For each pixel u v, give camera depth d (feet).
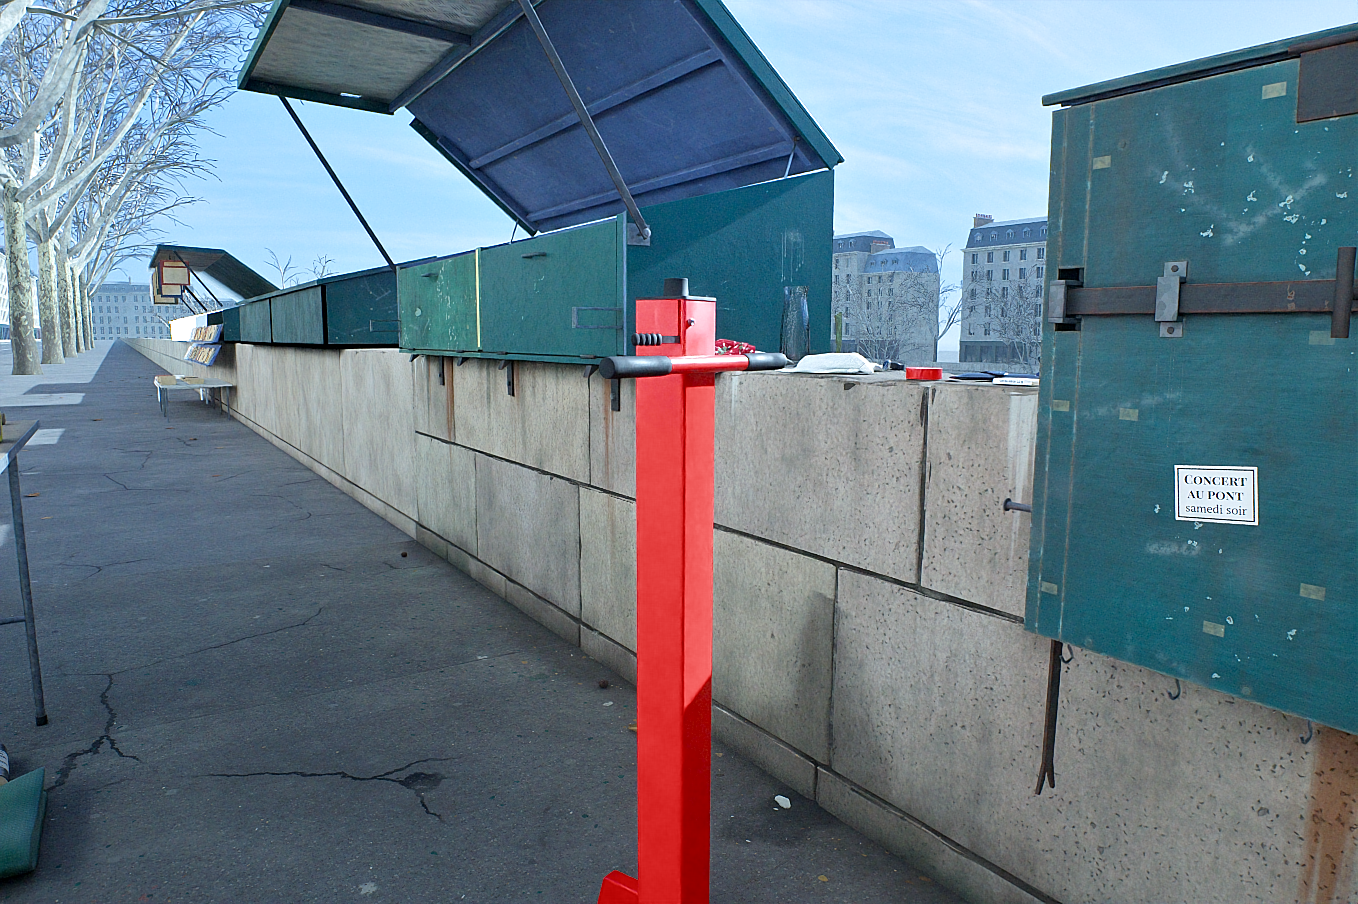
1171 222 3.008
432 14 8.555
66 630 9.118
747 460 6.300
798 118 7.528
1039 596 3.571
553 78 9.251
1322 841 3.322
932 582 4.935
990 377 4.898
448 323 10.458
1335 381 2.621
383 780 6.128
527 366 9.475
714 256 7.272
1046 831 4.402
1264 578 2.836
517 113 10.371
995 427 4.506
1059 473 3.455
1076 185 3.298
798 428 5.810
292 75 10.640
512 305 8.778
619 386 7.776
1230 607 2.934
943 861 4.950
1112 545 3.286
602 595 8.371
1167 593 3.118
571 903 4.800
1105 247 3.221
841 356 5.844
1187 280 2.978
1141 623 3.208
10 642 8.718
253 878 4.961
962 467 4.701
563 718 7.183
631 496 7.760
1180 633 3.087
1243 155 2.791
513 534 10.162
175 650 8.600
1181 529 3.060
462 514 11.626
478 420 10.864
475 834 5.470
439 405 12.116
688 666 3.180
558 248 7.810
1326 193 2.600
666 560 3.136
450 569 11.767
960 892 4.856
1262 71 2.719
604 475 8.157
